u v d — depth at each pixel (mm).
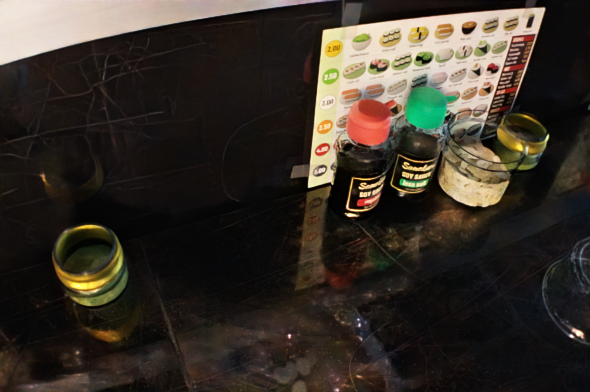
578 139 793
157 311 512
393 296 550
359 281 561
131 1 384
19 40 357
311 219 621
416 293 555
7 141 431
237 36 475
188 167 559
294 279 557
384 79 583
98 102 454
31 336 468
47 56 399
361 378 478
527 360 498
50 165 473
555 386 475
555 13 648
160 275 544
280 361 485
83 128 465
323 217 625
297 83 546
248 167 599
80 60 417
